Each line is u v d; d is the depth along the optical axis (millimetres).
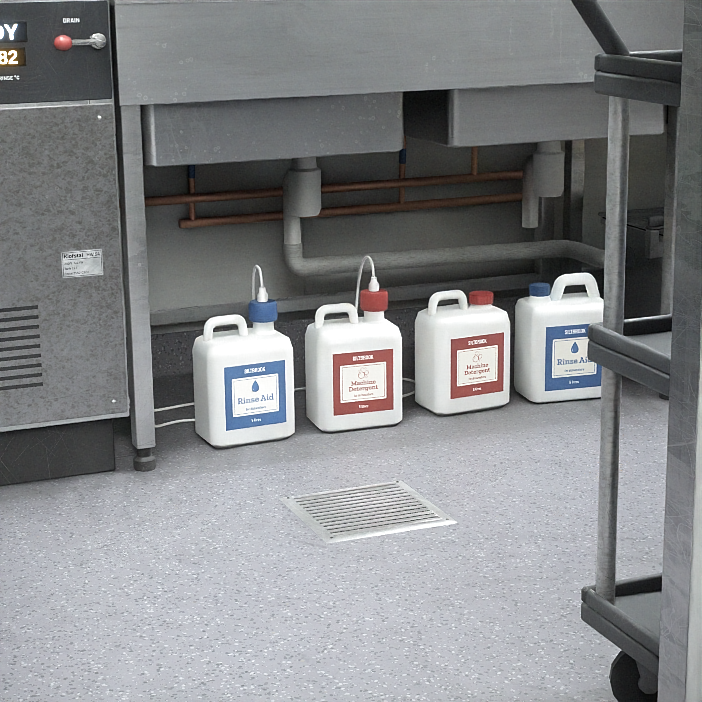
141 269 2976
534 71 3146
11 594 2500
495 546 2671
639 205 4125
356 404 3282
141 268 2976
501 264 4013
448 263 3730
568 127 3264
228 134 2996
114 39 2880
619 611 1996
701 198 1438
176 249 3684
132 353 3009
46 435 3007
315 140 3064
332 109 3063
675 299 1495
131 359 3016
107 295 2933
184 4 2854
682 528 1525
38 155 2828
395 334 3279
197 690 2173
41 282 2881
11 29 2759
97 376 2961
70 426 3021
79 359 2940
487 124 3193
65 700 2149
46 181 2843
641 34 3217
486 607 2429
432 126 3240
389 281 3906
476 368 3391
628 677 2068
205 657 2272
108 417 2991
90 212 2886
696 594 1517
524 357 3489
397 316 3933
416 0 3019
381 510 2843
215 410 3169
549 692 2155
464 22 3066
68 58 2809
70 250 2888
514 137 3223
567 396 3483
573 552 2641
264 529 2761
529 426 3320
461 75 3089
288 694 2158
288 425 3239
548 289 3461
